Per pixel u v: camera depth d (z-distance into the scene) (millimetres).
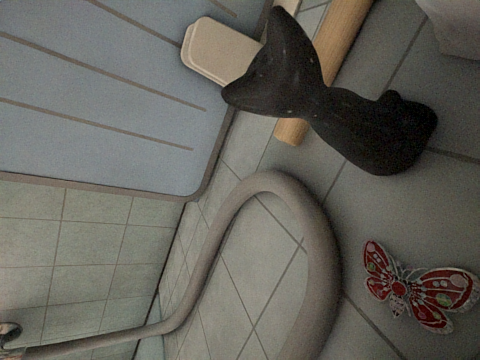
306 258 179
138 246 474
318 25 217
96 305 496
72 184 287
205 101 312
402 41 145
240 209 279
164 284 499
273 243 215
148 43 257
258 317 214
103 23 235
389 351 121
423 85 130
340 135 110
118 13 236
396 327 120
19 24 212
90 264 446
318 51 171
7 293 405
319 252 146
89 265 446
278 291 198
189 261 394
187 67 284
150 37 255
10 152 250
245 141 300
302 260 182
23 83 230
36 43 222
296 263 186
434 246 113
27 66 226
